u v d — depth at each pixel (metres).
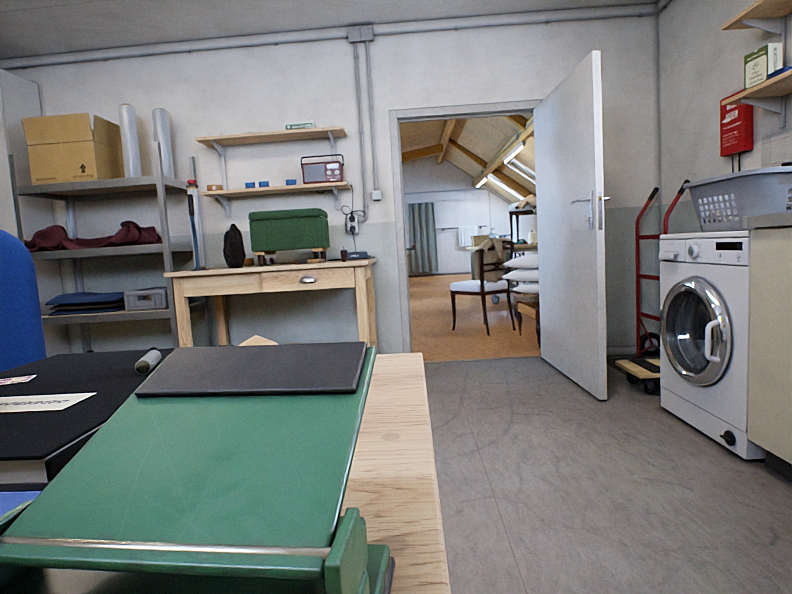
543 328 3.335
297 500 0.136
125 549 0.127
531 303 4.274
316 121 3.314
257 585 0.134
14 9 2.720
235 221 3.408
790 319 1.455
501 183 12.167
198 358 0.210
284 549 0.122
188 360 0.209
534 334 4.320
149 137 3.372
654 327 3.362
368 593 0.137
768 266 1.536
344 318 3.447
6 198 3.101
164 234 2.930
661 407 2.323
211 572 0.120
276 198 3.379
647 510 1.465
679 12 2.893
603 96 3.219
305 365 0.196
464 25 3.209
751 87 2.138
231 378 0.193
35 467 0.261
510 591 1.162
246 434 0.165
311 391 0.181
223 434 0.166
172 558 0.123
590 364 2.544
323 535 0.125
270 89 3.305
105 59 3.314
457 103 3.263
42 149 2.984
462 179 13.267
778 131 2.179
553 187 2.955
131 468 0.155
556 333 3.066
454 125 9.757
